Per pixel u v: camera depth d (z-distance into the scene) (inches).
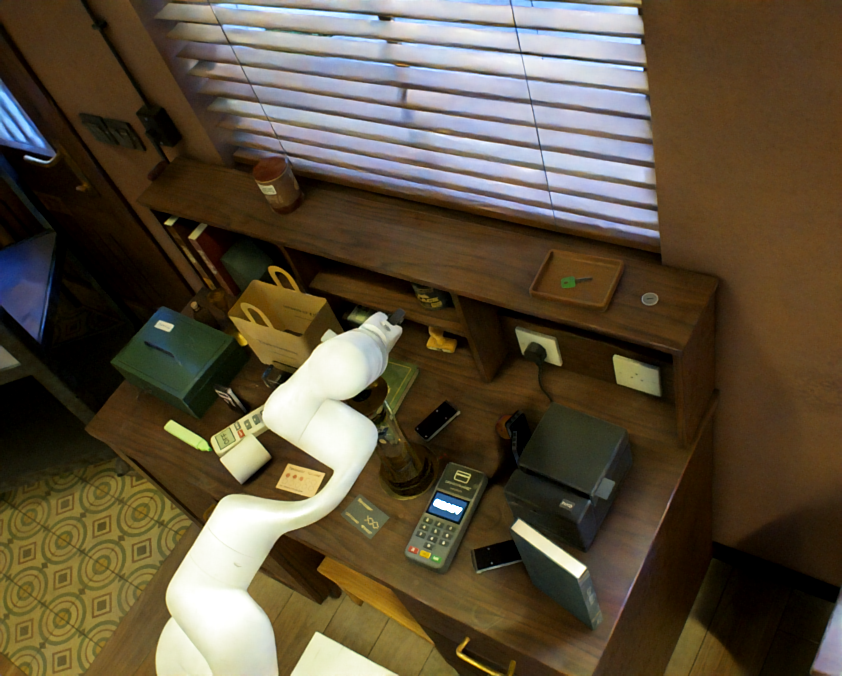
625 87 45.64
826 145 40.27
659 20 39.82
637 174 51.26
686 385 53.11
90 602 102.09
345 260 62.17
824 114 38.96
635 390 62.58
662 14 39.47
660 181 48.11
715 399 60.48
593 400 63.16
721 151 44.10
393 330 45.32
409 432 66.04
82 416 99.81
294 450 68.14
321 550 62.01
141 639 97.06
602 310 52.16
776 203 44.89
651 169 51.18
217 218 69.24
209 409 73.45
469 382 67.37
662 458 58.78
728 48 39.02
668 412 60.82
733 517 76.26
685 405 54.41
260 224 67.21
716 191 46.49
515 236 58.50
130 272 112.34
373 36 52.66
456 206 61.94
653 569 60.47
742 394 60.41
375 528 61.69
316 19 55.95
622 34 42.83
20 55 77.04
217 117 71.56
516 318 63.47
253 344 72.47
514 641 53.95
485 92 51.74
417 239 61.09
